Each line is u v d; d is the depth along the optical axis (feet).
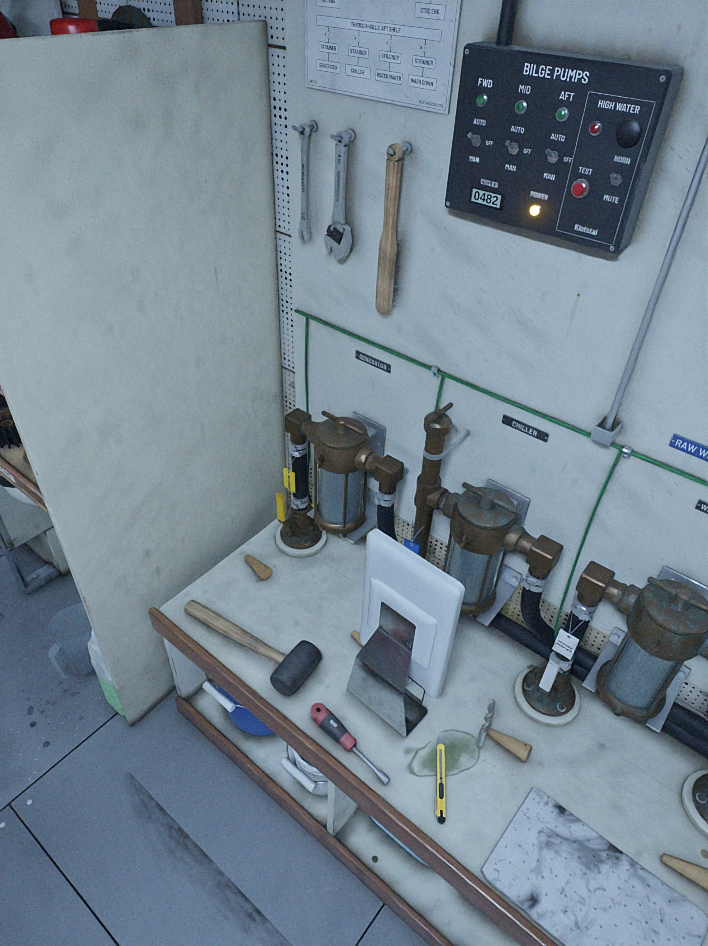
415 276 3.507
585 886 3.264
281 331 4.536
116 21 3.879
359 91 3.167
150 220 3.330
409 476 4.343
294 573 4.806
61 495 3.643
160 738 5.140
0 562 6.494
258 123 3.603
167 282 3.583
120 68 2.878
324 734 3.847
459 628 4.470
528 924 3.086
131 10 3.914
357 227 3.597
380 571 3.449
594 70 2.360
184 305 3.749
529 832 3.449
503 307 3.252
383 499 4.059
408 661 3.565
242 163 3.635
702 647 3.040
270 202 3.929
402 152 3.080
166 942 4.108
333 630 4.424
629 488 3.296
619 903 3.210
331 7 3.046
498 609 4.039
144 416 3.875
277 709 3.961
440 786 3.606
